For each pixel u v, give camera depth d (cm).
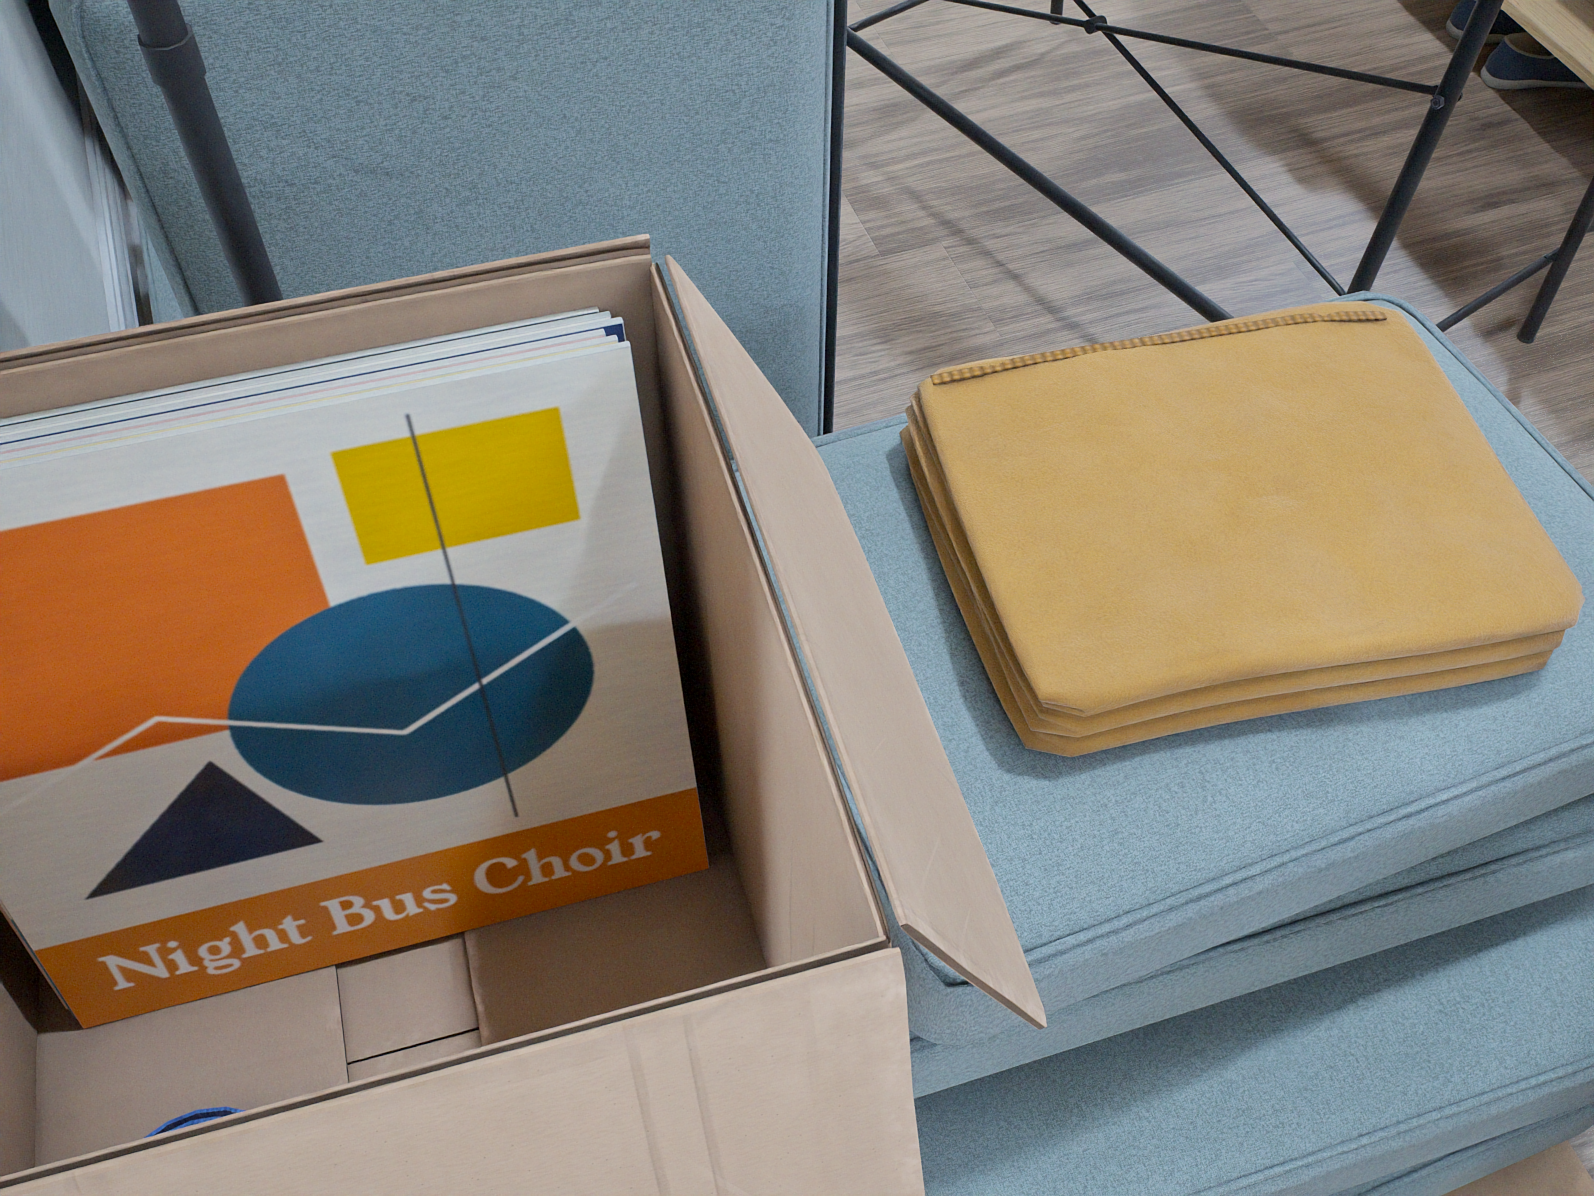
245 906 70.9
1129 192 209.7
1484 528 91.4
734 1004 39.7
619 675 68.2
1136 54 229.3
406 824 70.5
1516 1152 120.7
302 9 86.8
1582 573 99.3
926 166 213.1
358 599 61.8
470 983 75.1
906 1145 44.0
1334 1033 107.3
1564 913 113.1
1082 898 84.0
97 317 167.1
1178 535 90.5
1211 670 84.0
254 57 88.0
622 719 70.0
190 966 72.4
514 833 72.8
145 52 67.5
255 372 56.7
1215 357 99.1
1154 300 196.6
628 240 57.7
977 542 89.5
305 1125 37.9
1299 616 86.5
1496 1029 108.1
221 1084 71.7
